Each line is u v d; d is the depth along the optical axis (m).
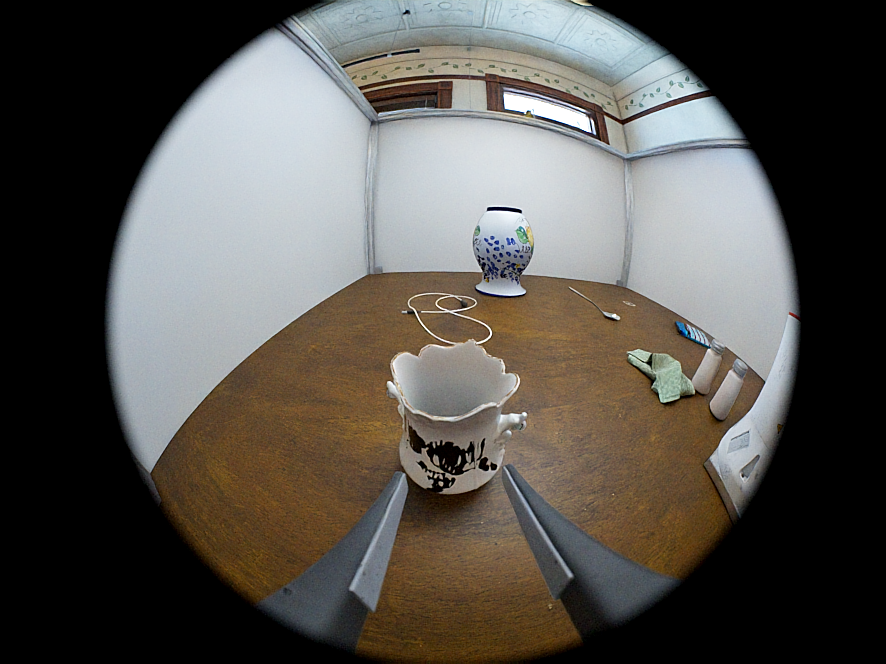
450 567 0.081
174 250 0.092
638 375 0.287
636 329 0.478
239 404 0.195
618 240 1.015
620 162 0.784
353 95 0.444
